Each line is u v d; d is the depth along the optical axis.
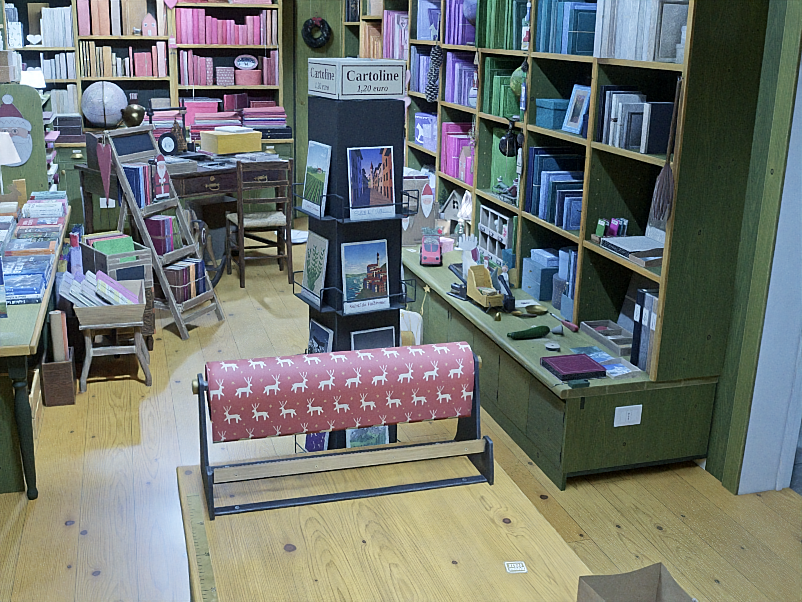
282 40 7.955
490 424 4.165
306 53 8.064
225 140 6.517
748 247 3.411
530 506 1.635
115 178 5.859
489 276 4.434
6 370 3.236
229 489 1.669
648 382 3.543
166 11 7.466
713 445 3.701
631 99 3.725
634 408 3.550
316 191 1.914
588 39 4.054
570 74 4.495
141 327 4.893
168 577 2.947
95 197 7.431
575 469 3.562
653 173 3.991
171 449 3.840
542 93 4.482
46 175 6.386
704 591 2.936
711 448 3.716
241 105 7.795
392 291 1.993
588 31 4.043
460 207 5.435
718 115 3.271
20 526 3.214
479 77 5.052
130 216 5.864
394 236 1.957
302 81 8.125
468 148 5.461
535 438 3.768
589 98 4.095
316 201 1.914
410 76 6.232
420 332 5.026
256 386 1.606
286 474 1.604
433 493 1.674
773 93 3.216
